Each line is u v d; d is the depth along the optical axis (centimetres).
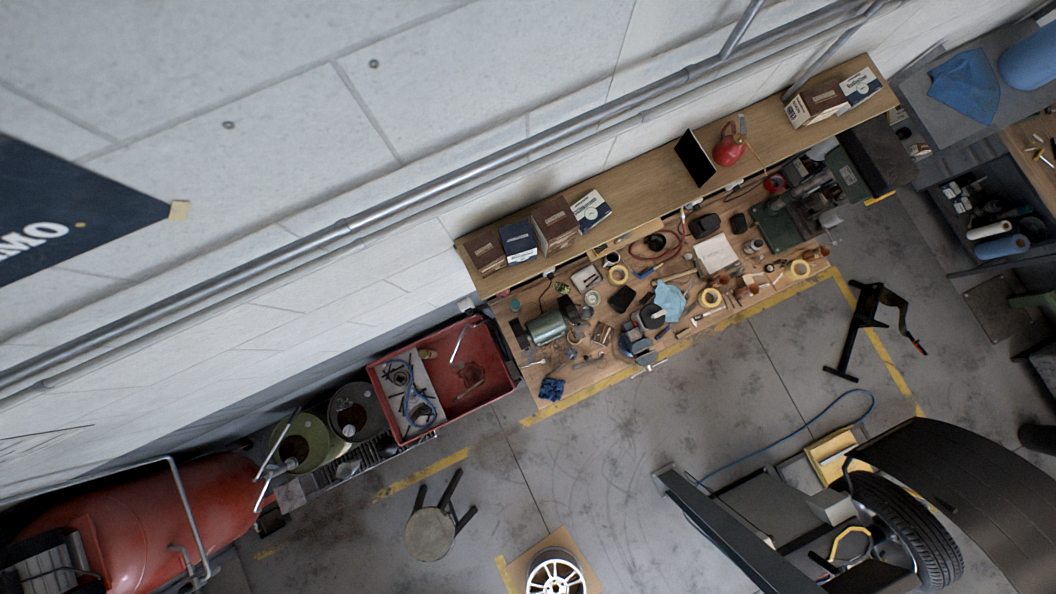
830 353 313.5
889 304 290.1
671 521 295.5
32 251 49.4
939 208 315.8
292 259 81.0
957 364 313.0
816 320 317.1
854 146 161.7
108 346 80.3
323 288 102.4
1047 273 305.2
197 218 57.4
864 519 243.7
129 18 32.2
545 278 222.5
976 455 176.6
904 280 322.0
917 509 204.4
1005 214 299.5
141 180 47.1
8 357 68.3
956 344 315.2
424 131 62.1
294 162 55.7
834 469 293.0
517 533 293.6
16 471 129.4
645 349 212.0
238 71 40.2
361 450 287.9
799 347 314.0
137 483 199.3
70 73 33.9
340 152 58.0
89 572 156.5
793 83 118.1
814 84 119.1
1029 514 157.8
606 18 56.9
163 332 78.0
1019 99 162.8
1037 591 148.2
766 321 316.7
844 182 175.0
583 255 230.6
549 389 217.5
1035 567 150.4
